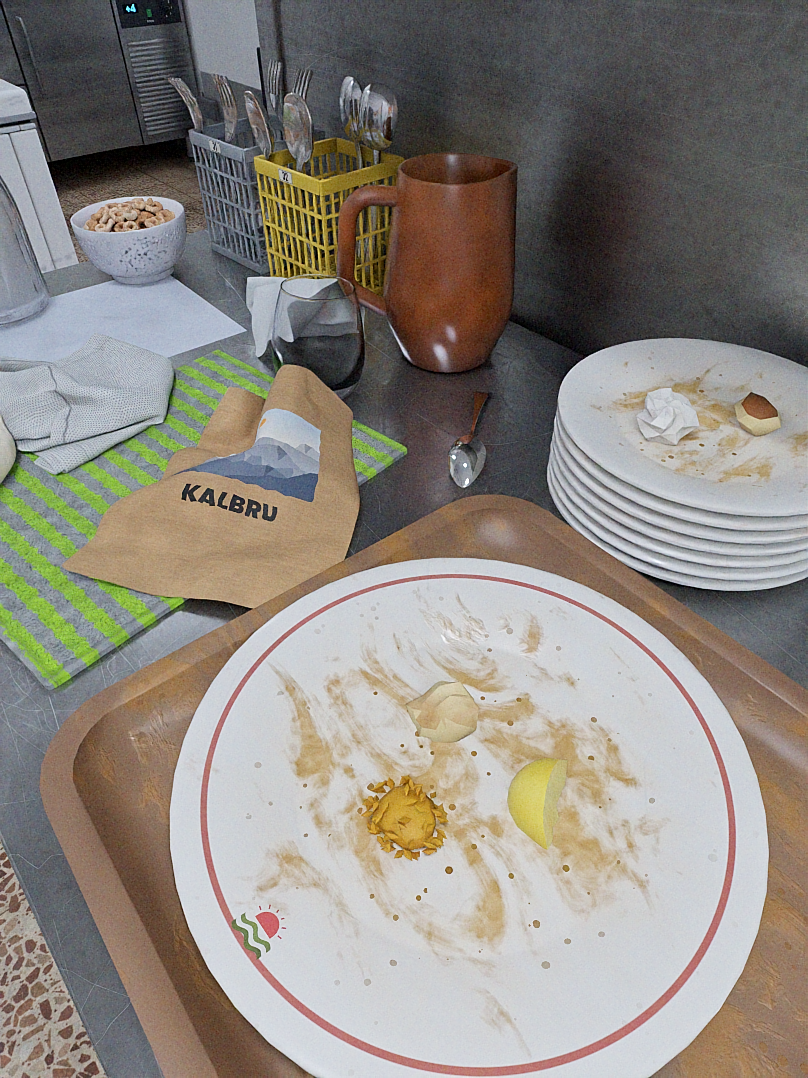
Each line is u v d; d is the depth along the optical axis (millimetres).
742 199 538
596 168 618
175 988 274
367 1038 258
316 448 543
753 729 375
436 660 398
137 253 785
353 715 372
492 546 477
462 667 395
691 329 618
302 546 499
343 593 415
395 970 280
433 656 400
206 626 455
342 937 289
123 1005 303
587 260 668
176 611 464
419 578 425
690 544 434
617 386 523
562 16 581
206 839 311
